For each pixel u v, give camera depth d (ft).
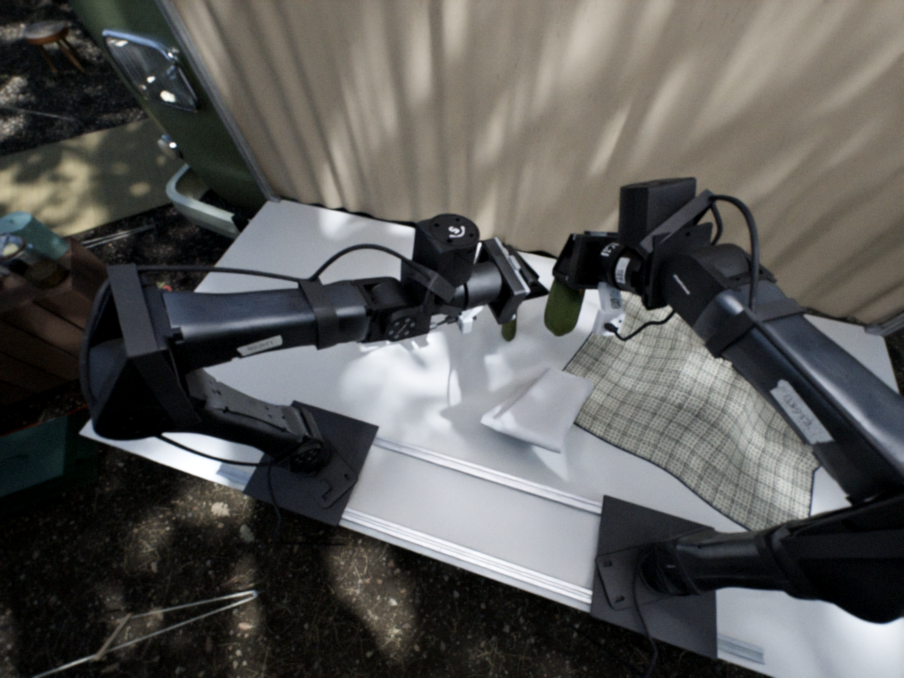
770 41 1.616
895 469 0.666
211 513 4.327
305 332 1.168
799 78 1.694
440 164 2.637
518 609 3.879
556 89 2.001
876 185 1.982
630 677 3.612
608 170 2.340
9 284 4.185
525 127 2.233
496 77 2.050
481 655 3.693
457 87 2.149
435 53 2.039
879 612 0.766
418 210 3.060
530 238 2.943
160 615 3.838
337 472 2.109
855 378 0.826
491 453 2.277
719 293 1.028
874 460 0.744
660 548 1.637
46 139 7.856
